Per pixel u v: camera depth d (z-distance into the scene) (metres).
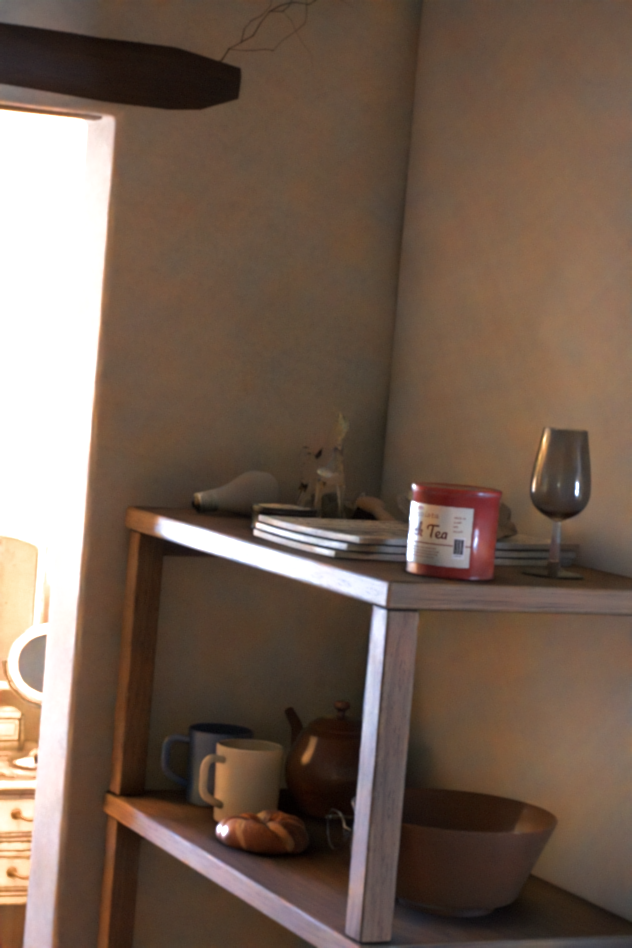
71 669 2.921
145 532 2.844
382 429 3.065
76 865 2.936
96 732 2.931
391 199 3.040
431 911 2.428
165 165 2.902
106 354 2.892
